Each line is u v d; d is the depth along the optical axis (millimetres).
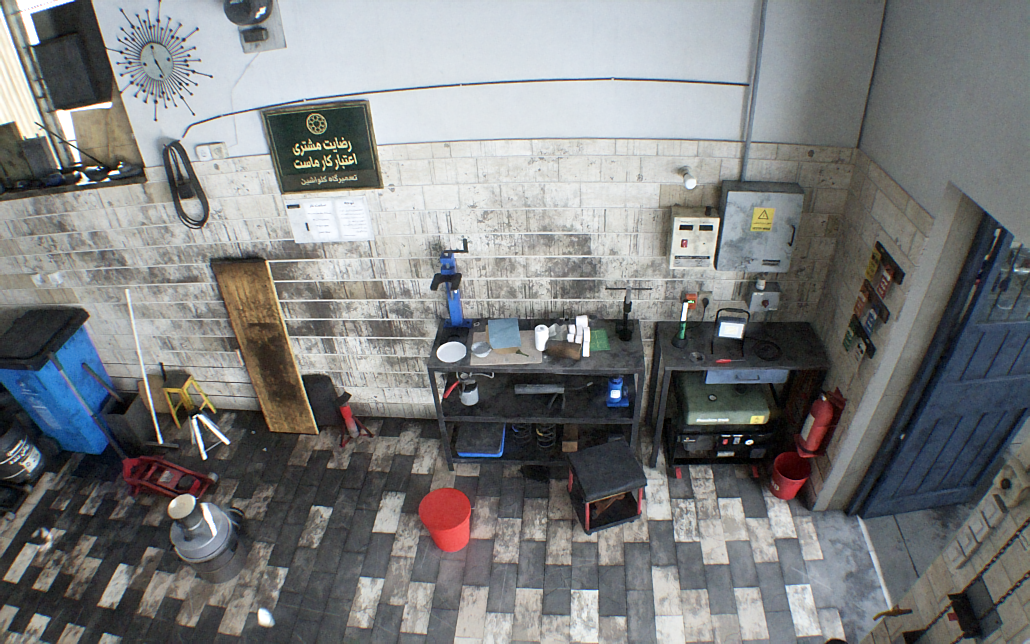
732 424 3356
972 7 1611
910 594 2018
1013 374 2418
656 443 3387
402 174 2857
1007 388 2444
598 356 3046
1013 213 1536
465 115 2670
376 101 2644
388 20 2402
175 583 2917
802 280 3075
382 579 2981
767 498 3275
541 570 3006
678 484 3412
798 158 2647
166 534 3184
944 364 2345
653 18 2331
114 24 2394
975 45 1631
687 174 2681
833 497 3083
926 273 2142
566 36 2411
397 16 2389
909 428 2628
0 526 3152
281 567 3032
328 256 3187
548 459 3474
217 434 3728
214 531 2787
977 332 2241
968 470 2885
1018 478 1423
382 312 3409
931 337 2339
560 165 2780
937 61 1872
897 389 2544
